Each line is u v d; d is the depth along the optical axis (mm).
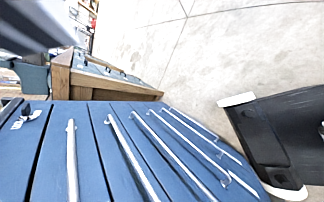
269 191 344
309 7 349
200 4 712
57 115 193
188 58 788
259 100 383
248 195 202
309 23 354
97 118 243
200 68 714
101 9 3517
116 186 124
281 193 312
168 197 141
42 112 184
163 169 182
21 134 129
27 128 141
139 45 1360
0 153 98
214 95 642
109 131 218
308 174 283
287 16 401
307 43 363
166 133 323
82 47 4566
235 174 260
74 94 354
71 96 349
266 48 460
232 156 366
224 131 595
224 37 598
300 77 381
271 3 438
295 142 310
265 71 464
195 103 740
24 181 90
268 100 364
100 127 217
